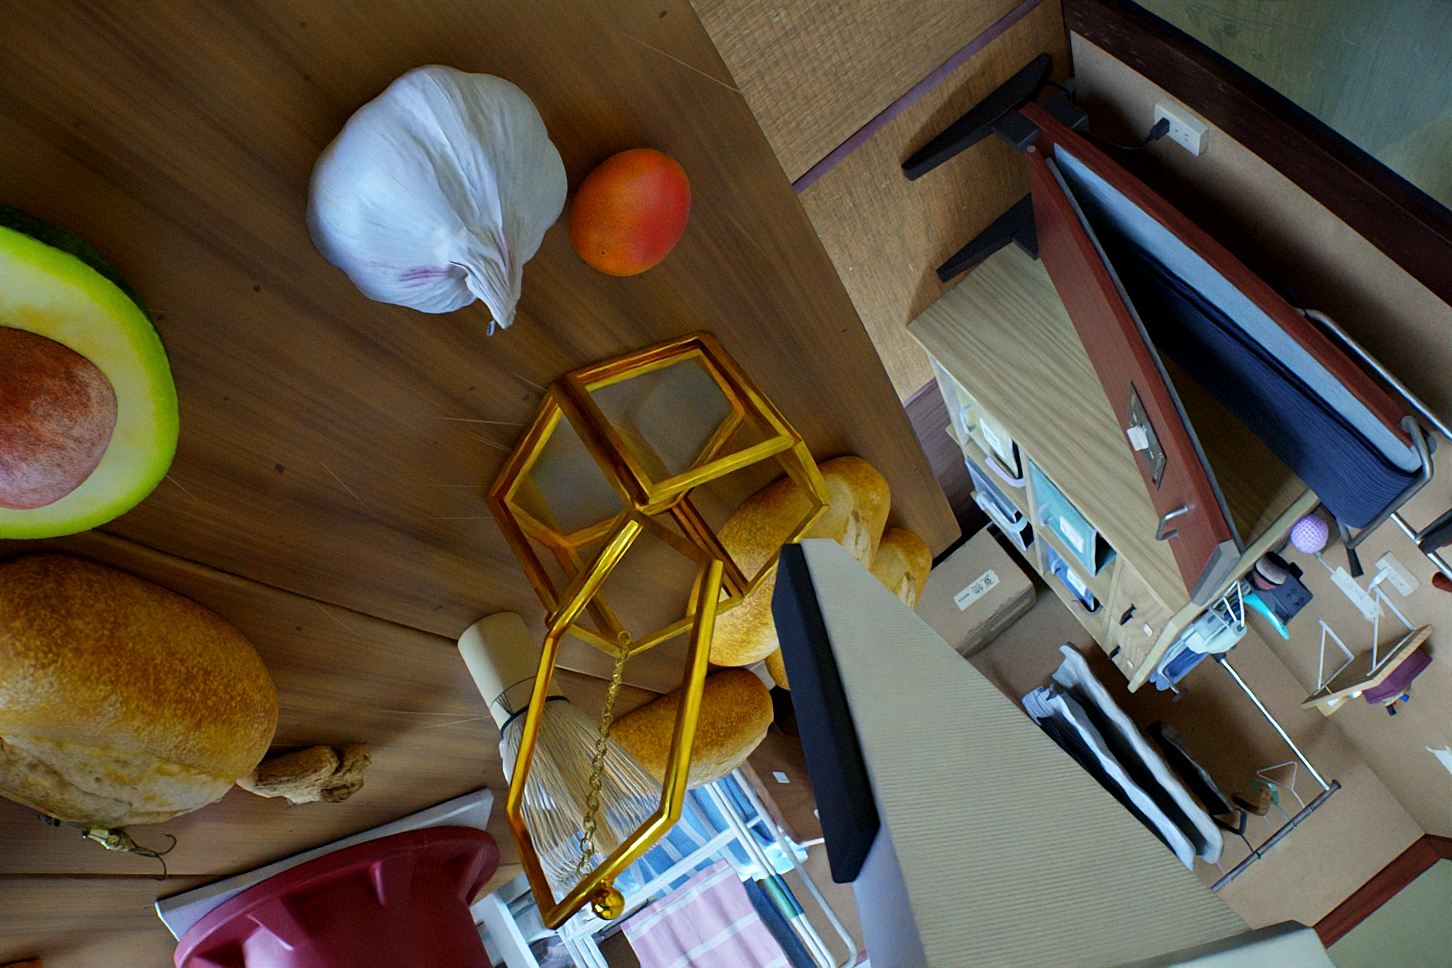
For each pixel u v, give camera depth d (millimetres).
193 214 161
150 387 149
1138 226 1248
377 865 422
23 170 133
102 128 137
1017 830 60
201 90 143
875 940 62
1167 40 1115
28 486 131
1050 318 1645
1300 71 934
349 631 298
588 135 202
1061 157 1309
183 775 227
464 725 402
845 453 401
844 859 65
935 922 54
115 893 344
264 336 194
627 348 268
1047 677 2944
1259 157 1110
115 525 206
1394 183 917
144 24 128
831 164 1294
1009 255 1719
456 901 472
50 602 184
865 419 387
